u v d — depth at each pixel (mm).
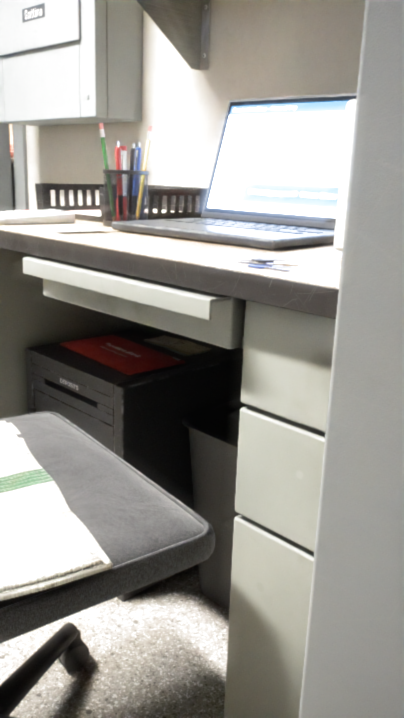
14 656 1147
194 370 1300
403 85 128
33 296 1405
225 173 1195
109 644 1185
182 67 1523
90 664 1135
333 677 168
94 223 1199
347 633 162
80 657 1117
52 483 778
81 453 876
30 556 632
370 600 155
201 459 1231
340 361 150
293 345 672
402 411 140
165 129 1600
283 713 780
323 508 161
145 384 1213
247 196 1156
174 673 1122
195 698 1070
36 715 1025
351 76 1217
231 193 1180
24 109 1773
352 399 149
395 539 147
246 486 759
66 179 1940
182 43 1426
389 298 138
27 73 1732
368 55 132
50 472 835
